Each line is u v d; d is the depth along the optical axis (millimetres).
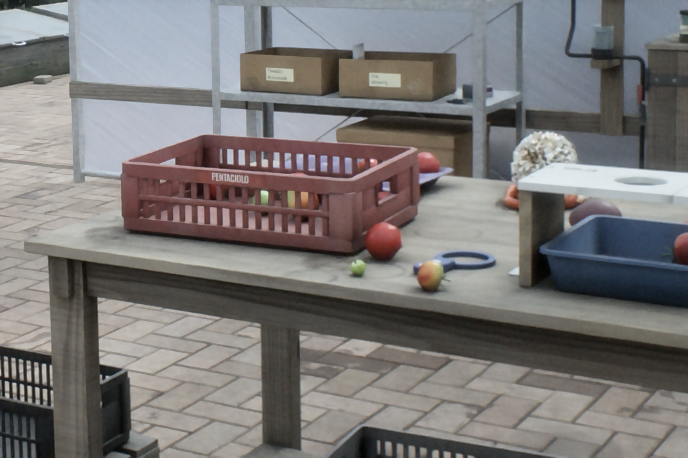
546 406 3863
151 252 2308
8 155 7797
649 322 1865
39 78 10606
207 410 3920
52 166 7462
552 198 2092
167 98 6620
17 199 6676
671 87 4969
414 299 2023
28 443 3136
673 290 1920
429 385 4053
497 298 1993
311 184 2252
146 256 2284
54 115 9125
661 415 3772
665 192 1923
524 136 5639
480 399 3933
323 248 2254
